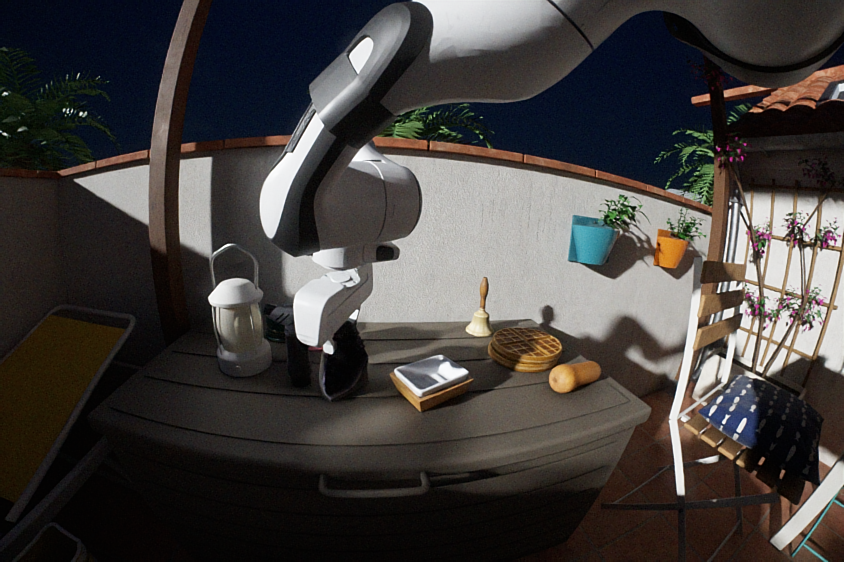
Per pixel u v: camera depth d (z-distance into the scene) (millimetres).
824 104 469
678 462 434
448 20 127
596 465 453
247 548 362
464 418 441
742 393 388
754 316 914
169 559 326
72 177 544
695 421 449
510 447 376
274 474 309
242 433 343
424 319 909
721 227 969
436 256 872
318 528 366
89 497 344
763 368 805
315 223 240
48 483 288
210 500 321
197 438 307
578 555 497
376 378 547
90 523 281
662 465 756
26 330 395
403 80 150
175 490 307
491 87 162
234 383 459
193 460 285
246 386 458
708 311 466
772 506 350
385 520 382
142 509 422
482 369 603
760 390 365
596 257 904
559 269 960
